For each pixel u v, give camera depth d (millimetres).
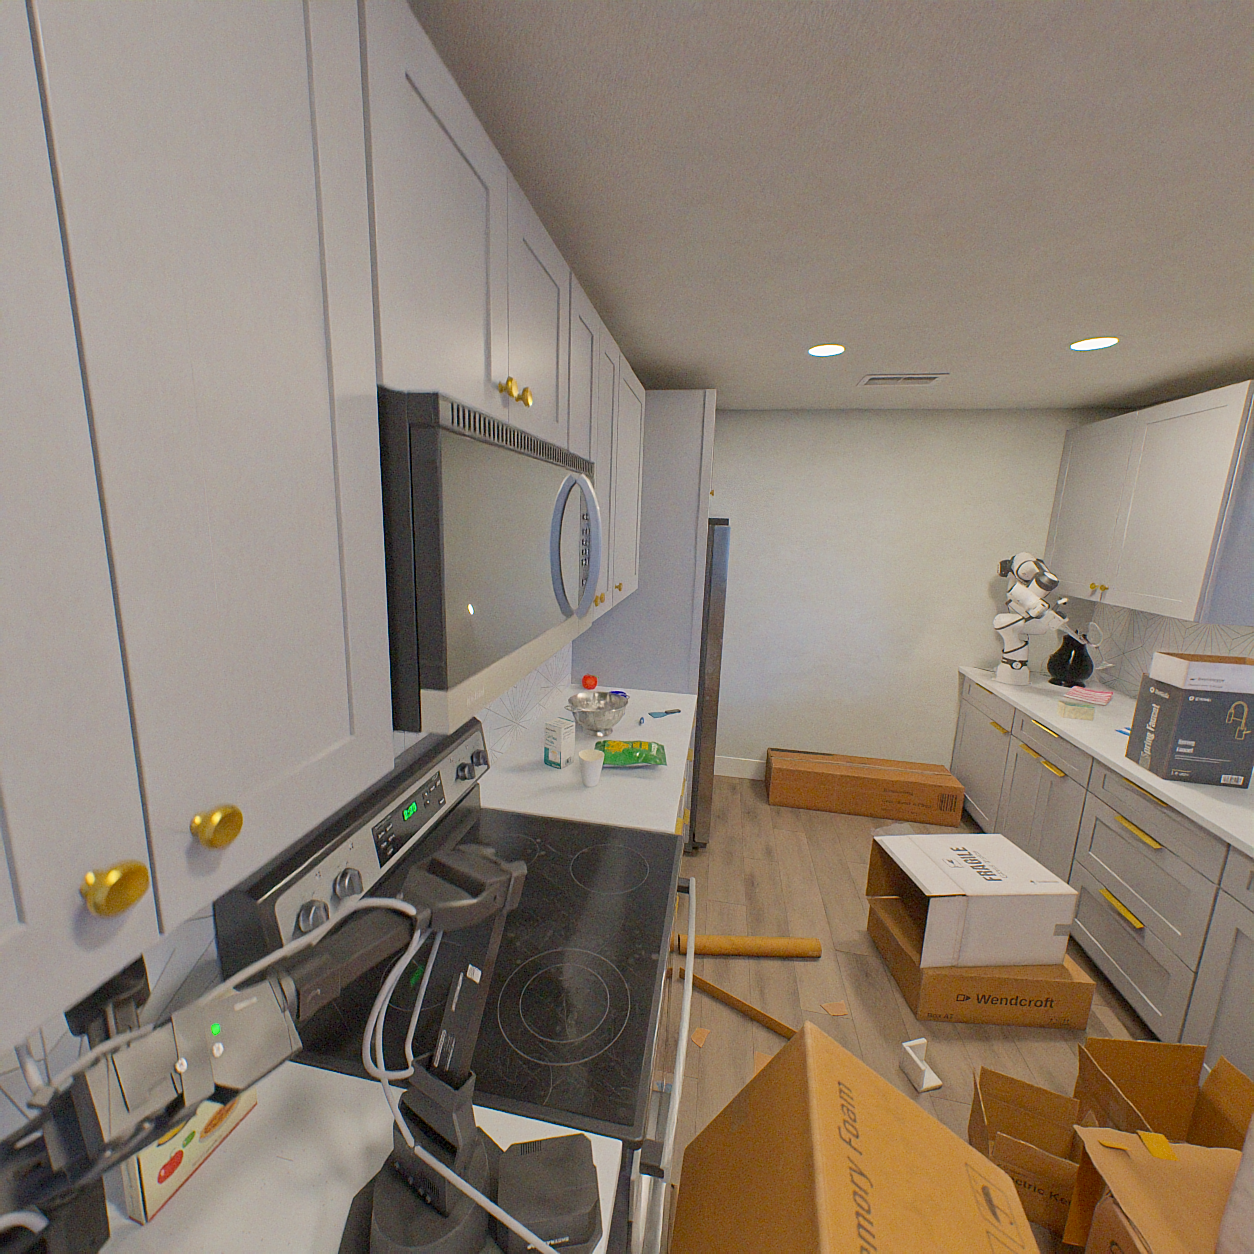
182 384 404
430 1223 591
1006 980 1935
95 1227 419
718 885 2669
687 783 2721
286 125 487
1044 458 3140
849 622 3497
